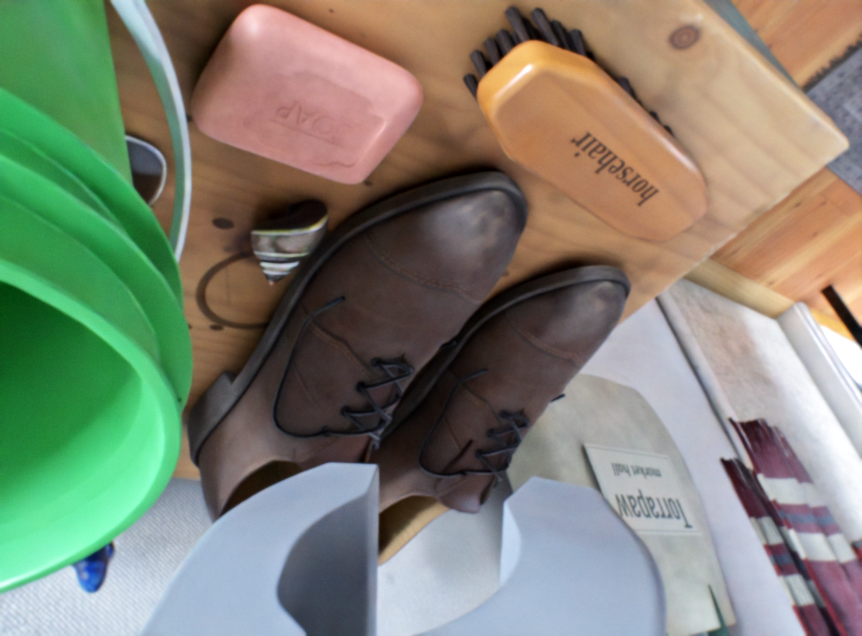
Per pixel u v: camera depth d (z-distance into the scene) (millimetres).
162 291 182
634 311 620
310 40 332
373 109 360
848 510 1837
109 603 560
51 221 158
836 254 2197
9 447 252
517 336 543
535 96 358
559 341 543
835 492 1850
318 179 423
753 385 1906
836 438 2093
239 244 445
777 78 462
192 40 340
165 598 122
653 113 451
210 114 342
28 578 234
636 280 586
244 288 475
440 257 440
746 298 2230
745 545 1247
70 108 189
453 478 574
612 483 873
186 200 269
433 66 386
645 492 909
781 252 2108
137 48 336
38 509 239
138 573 586
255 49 323
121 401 228
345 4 347
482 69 378
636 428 991
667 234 471
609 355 1324
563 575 131
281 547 136
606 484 863
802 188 1902
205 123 346
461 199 435
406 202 436
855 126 1761
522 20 368
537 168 395
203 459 541
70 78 196
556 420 876
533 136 377
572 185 413
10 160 145
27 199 152
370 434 479
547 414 874
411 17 361
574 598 125
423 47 376
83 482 234
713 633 885
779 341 2268
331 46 339
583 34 395
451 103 407
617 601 124
